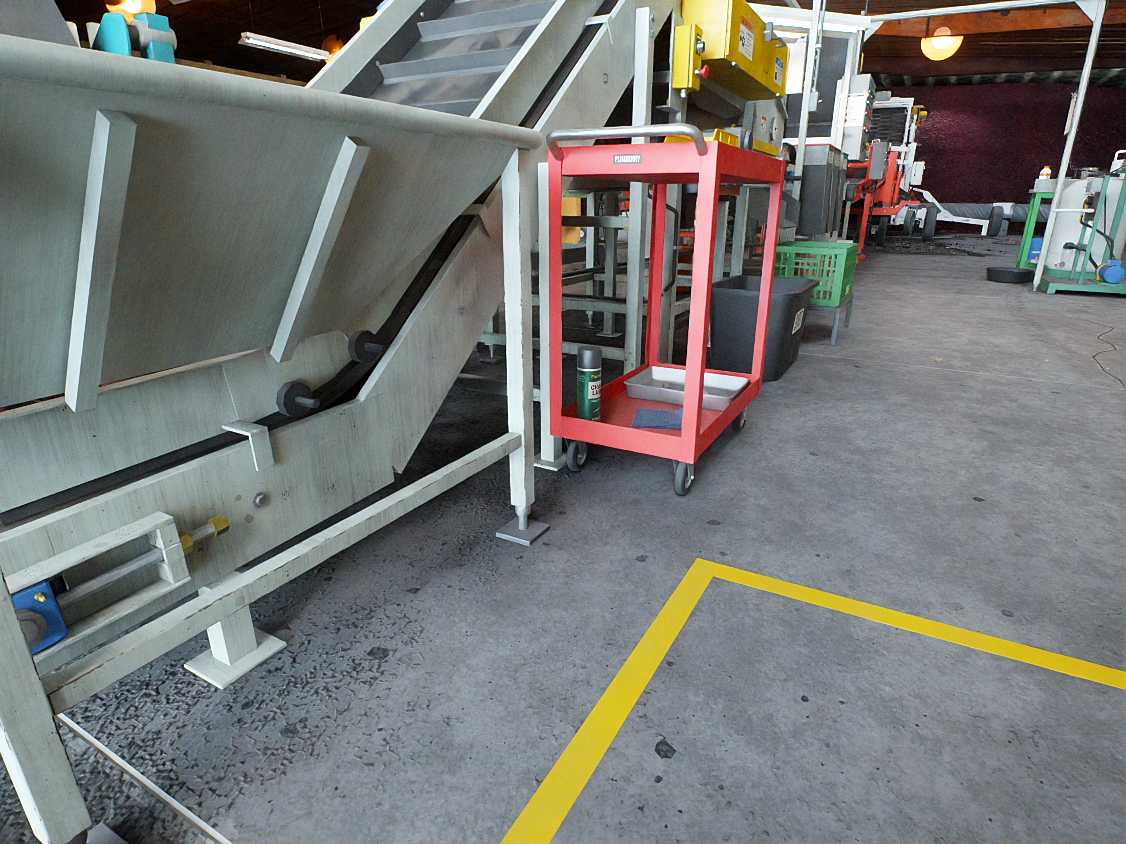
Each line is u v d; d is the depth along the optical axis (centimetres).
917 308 462.3
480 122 99.7
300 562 86.5
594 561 131.9
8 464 77.0
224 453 95.8
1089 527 146.2
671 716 91.9
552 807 77.7
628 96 243.3
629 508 154.9
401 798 78.8
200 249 78.5
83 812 65.6
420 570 128.2
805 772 82.7
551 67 165.4
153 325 81.8
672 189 233.6
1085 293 555.8
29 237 61.5
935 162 2101.7
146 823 75.3
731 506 156.1
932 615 114.6
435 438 200.2
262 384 106.4
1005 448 194.3
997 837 73.8
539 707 93.4
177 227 73.5
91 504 80.7
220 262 82.5
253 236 83.3
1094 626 111.4
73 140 57.9
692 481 164.0
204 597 76.8
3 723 57.9
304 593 120.4
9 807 76.8
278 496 105.3
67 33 205.3
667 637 108.7
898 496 161.8
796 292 249.6
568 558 132.9
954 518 150.4
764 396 245.9
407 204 102.6
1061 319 421.5
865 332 371.5
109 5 1414.0
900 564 131.1
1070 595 120.5
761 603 118.1
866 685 97.8
